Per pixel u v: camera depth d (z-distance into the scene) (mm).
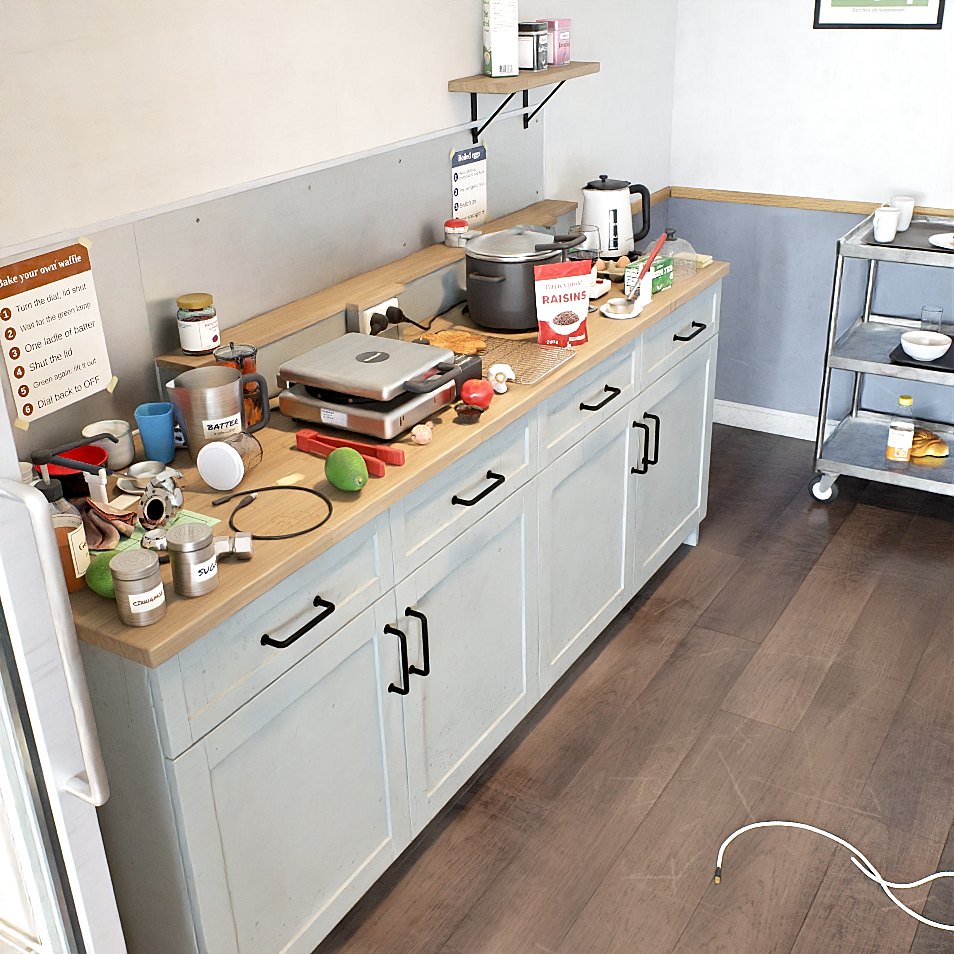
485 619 2389
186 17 2089
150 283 2140
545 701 2869
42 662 1202
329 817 2022
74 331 2011
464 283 2908
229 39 2191
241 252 2333
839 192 3887
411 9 2659
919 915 2217
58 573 1120
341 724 1993
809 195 3943
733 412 4399
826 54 3740
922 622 3144
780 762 2635
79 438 2071
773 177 3985
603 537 2860
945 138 3650
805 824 2450
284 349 2355
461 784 2435
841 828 2436
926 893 2267
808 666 2973
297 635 1744
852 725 2749
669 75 3997
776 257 4088
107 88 1971
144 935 1867
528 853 2396
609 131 3681
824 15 3688
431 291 2785
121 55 1982
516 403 2273
